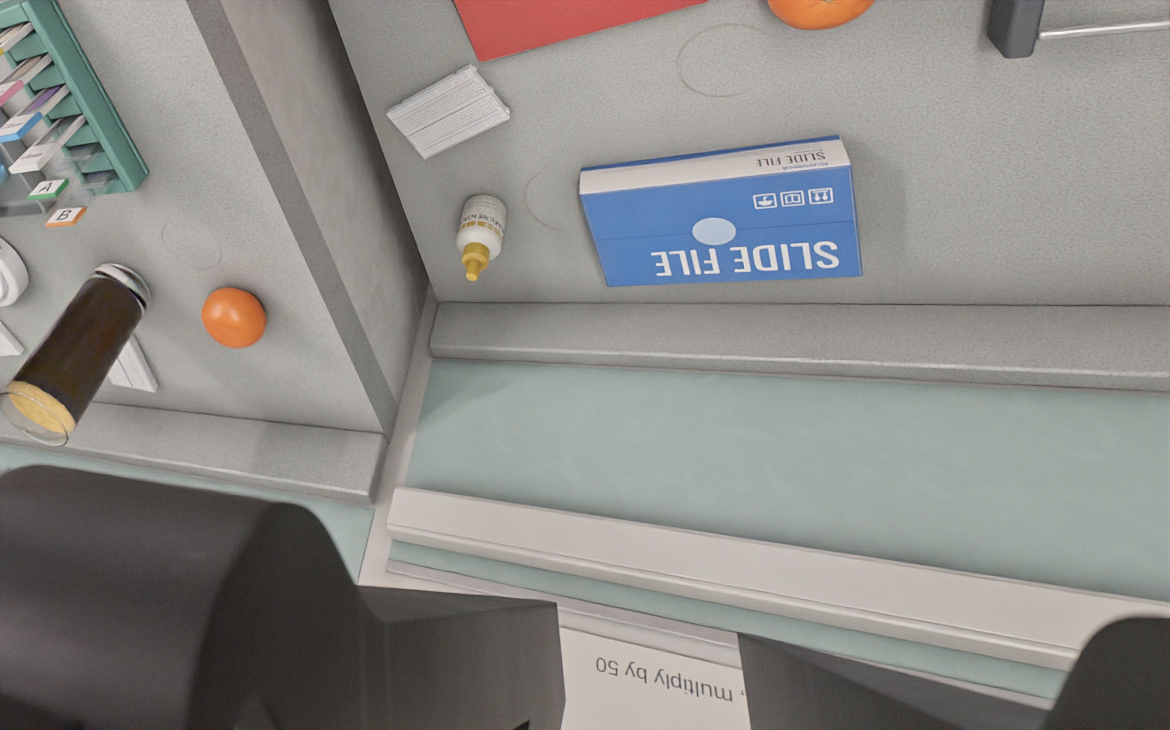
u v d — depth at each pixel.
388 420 0.642
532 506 0.530
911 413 0.494
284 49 0.553
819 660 0.059
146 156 0.545
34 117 0.473
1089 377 0.457
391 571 0.549
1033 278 0.492
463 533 0.532
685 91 0.512
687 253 0.548
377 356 0.638
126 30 0.480
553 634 0.082
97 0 0.474
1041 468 0.441
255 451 0.671
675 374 0.586
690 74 0.504
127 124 0.533
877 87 0.463
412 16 0.562
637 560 0.472
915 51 0.443
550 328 0.649
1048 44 0.415
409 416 0.657
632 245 0.564
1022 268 0.491
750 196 0.503
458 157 0.622
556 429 0.589
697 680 0.424
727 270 0.543
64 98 0.507
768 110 0.498
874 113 0.472
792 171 0.481
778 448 0.510
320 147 0.587
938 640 0.392
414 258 0.750
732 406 0.547
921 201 0.492
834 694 0.052
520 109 0.572
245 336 0.568
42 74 0.501
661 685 0.429
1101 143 0.432
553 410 0.604
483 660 0.061
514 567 0.517
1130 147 0.428
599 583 0.487
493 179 0.621
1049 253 0.479
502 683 0.065
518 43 0.529
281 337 0.610
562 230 0.623
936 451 0.470
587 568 0.485
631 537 0.485
